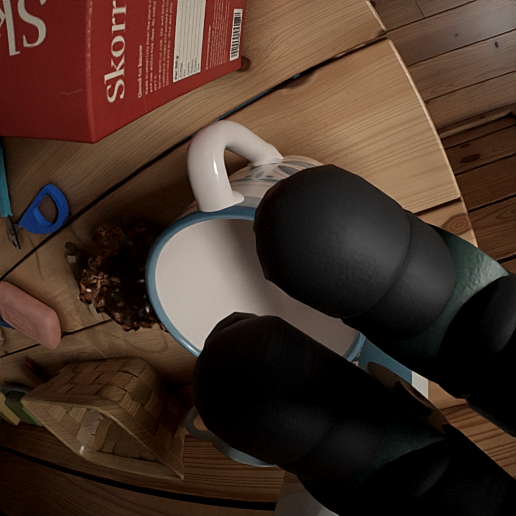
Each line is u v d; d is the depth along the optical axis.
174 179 0.242
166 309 0.166
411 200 0.207
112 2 0.075
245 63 0.186
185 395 0.400
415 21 0.673
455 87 0.735
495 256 0.418
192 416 0.330
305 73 0.193
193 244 0.181
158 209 0.260
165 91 0.120
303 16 0.162
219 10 0.137
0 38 0.077
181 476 0.346
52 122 0.091
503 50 0.633
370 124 0.188
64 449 0.589
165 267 0.161
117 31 0.083
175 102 0.209
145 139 0.229
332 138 0.199
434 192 0.199
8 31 0.075
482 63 0.673
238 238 0.216
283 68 0.183
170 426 0.367
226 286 0.202
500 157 0.583
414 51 0.717
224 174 0.120
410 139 0.186
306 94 0.188
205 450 0.432
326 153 0.205
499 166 0.563
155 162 0.239
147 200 0.258
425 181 0.197
